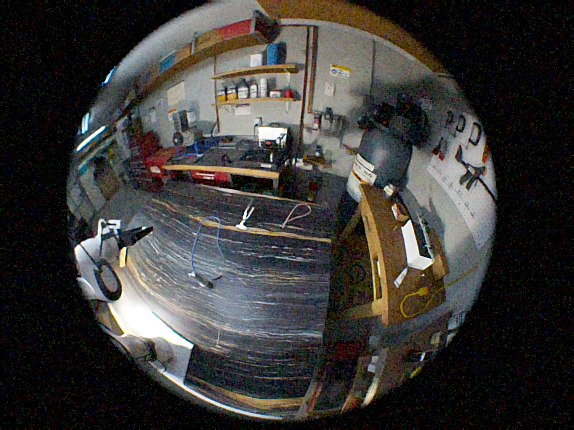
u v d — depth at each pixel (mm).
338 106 997
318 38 492
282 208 865
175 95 1028
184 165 1034
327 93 909
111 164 1701
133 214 1615
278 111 1170
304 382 180
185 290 444
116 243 163
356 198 1176
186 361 173
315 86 909
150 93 897
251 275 552
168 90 946
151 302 332
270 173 940
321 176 1604
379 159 834
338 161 1414
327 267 590
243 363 248
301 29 433
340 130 1118
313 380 414
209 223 746
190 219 755
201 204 858
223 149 1262
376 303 444
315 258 626
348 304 772
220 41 407
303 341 340
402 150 688
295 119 1201
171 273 486
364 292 840
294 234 728
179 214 777
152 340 146
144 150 1292
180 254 575
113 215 1476
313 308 449
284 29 453
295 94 1010
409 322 382
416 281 349
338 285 1168
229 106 1178
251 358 272
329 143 1299
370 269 991
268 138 1186
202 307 407
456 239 272
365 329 761
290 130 1297
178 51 383
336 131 1187
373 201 759
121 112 729
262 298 479
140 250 520
